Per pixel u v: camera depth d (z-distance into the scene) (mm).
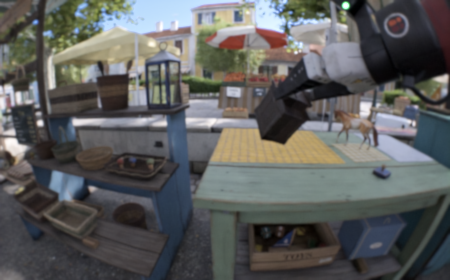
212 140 1766
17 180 913
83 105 972
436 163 446
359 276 501
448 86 482
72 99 919
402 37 96
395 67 138
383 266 501
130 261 592
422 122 605
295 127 311
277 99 291
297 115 296
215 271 529
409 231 597
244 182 467
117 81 895
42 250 721
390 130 1571
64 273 634
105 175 756
